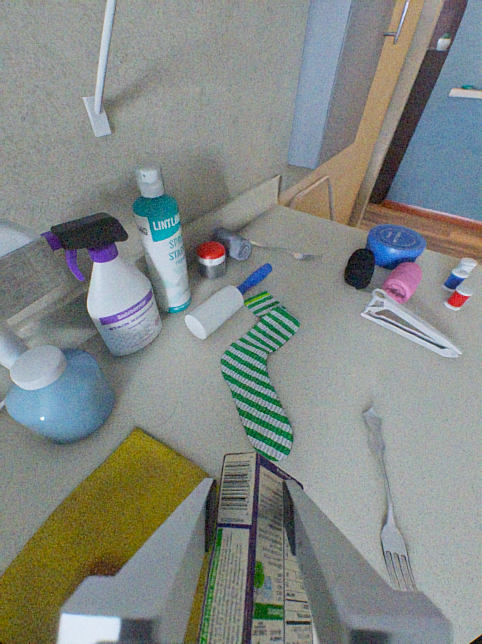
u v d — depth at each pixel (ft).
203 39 1.387
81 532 0.925
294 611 0.474
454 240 8.063
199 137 1.635
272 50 1.847
